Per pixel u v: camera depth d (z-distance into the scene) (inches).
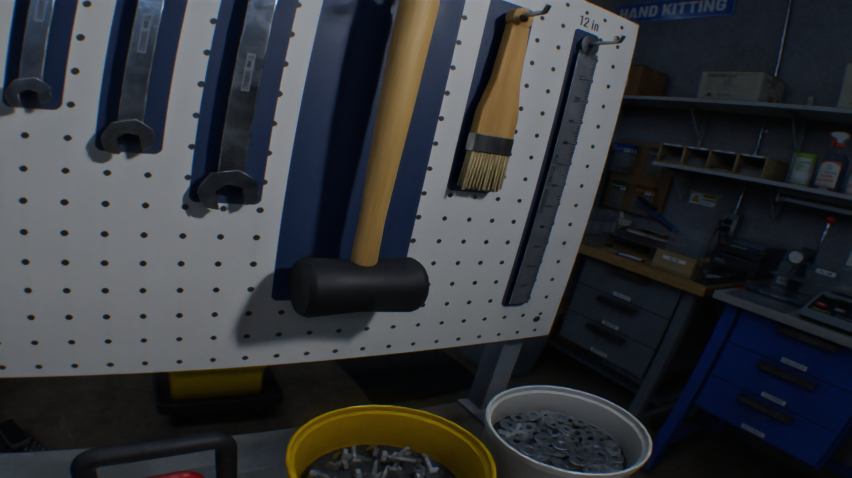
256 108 12.20
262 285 14.05
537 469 13.79
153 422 58.04
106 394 61.81
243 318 14.12
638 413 63.23
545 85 16.28
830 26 60.22
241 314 14.05
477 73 14.87
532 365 89.99
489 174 15.75
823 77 62.15
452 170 15.74
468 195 16.40
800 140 65.61
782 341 47.86
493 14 14.36
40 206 10.45
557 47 15.95
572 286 106.97
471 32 14.24
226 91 11.68
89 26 9.57
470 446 14.61
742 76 65.79
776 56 68.35
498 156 15.67
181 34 10.64
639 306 65.35
